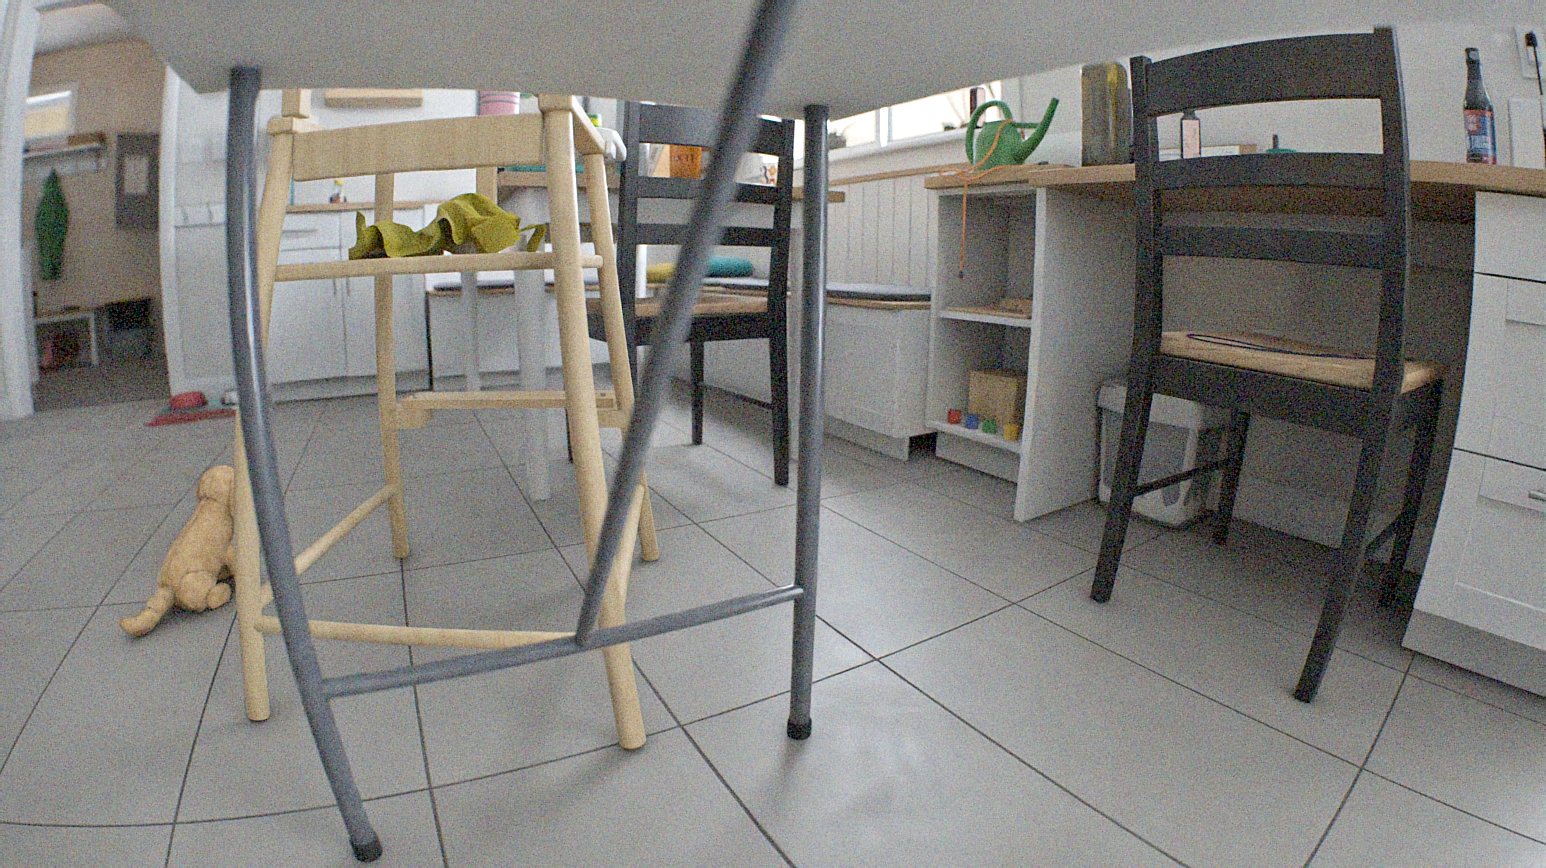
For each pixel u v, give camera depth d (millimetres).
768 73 240
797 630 721
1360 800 504
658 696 829
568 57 453
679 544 1324
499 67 464
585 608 534
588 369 710
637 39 421
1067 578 1152
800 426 680
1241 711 715
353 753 650
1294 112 1170
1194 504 1348
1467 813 412
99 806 442
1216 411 1278
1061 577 1157
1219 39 329
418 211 2706
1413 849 405
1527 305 546
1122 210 1457
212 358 2640
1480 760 477
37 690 573
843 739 745
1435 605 681
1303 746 621
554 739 727
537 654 568
